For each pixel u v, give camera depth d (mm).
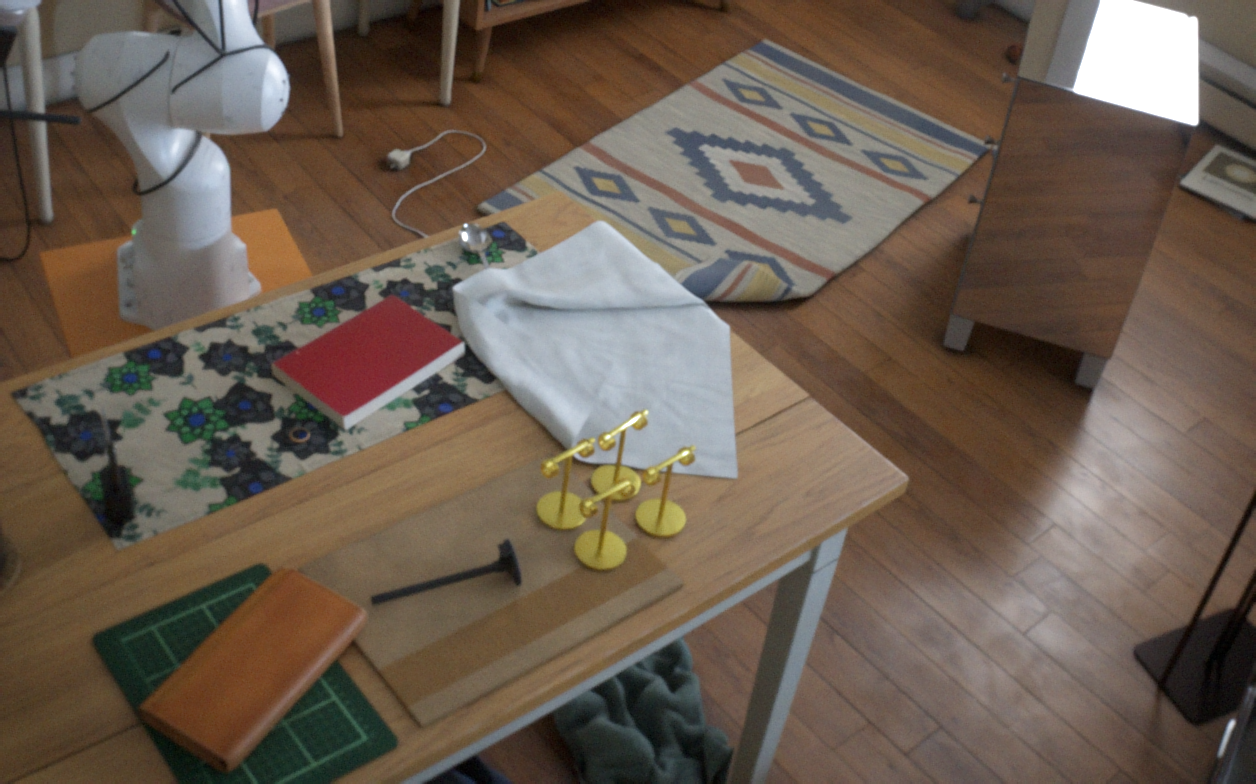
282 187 3140
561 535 1439
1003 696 2226
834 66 3921
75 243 2880
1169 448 2776
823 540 1508
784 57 3901
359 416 1539
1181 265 3322
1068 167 2693
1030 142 2695
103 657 1235
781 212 3294
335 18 3721
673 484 1526
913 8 4285
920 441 2718
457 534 1422
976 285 2865
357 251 2988
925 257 3227
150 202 1784
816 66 3879
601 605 1370
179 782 1143
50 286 1904
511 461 1524
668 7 4088
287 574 1317
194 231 1801
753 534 1479
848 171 3472
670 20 4024
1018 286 2837
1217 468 2740
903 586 2405
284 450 1489
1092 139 2654
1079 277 2787
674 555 1441
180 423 1499
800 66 3871
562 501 1454
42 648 1235
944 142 3642
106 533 1359
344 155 3275
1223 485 2700
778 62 3880
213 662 1222
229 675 1213
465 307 1690
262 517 1409
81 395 1511
